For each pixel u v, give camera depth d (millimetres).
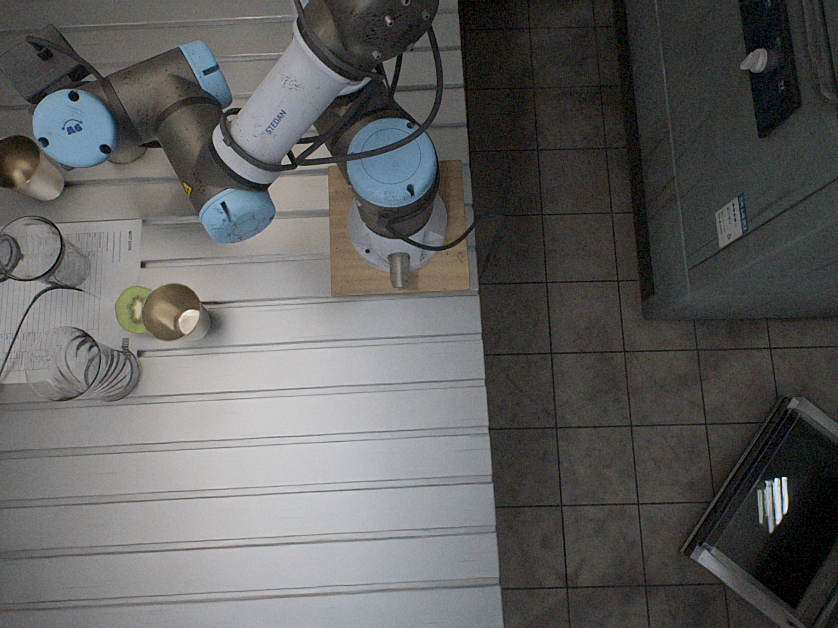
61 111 499
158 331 738
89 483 755
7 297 801
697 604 1560
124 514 748
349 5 397
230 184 508
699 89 1300
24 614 726
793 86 965
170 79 532
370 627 722
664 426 1648
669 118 1460
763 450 1588
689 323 1703
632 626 1550
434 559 736
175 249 814
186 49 543
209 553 739
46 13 884
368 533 754
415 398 774
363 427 767
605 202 1773
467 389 776
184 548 748
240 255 812
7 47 873
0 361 785
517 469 1627
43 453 774
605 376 1675
